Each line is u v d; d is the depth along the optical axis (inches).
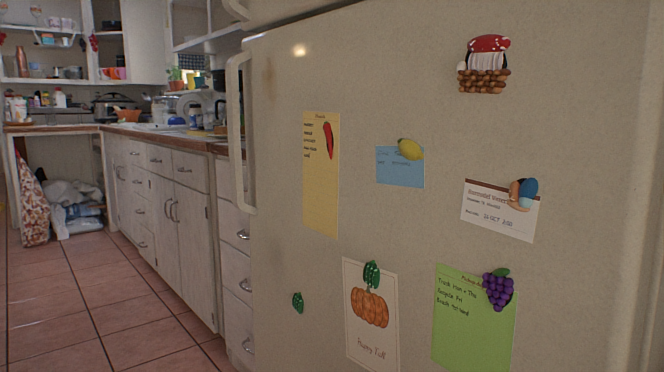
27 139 147.02
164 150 81.27
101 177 162.67
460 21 18.61
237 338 63.04
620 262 14.70
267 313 37.46
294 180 31.24
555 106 15.81
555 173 16.09
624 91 14.00
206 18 111.77
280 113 31.73
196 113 96.06
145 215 99.83
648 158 13.87
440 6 19.35
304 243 31.14
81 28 149.40
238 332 62.45
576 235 15.74
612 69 14.20
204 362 69.05
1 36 128.38
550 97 15.92
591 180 15.11
